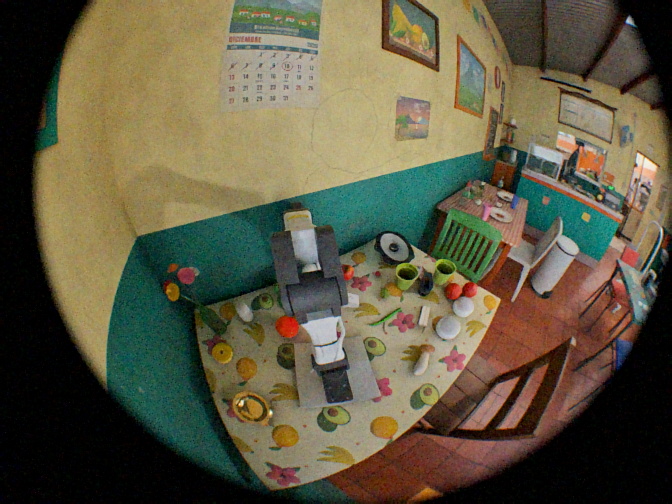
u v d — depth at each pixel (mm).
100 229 116
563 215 1436
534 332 686
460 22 868
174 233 368
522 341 672
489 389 301
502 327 872
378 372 343
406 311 550
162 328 210
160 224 332
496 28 1423
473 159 1684
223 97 366
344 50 522
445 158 1212
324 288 217
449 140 1173
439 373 312
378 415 211
